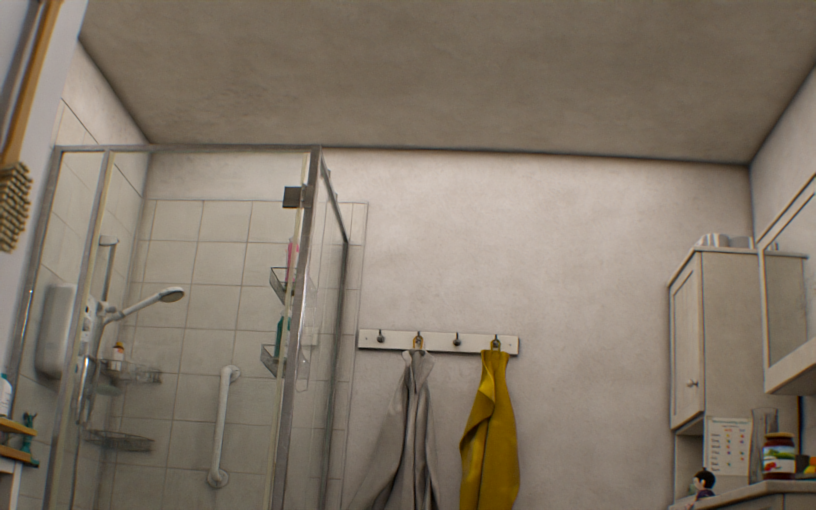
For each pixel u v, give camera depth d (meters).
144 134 3.813
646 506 3.312
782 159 3.193
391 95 3.362
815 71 2.810
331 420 3.481
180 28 2.979
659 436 3.378
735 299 3.036
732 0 2.542
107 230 3.487
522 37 2.897
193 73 3.283
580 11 2.713
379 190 3.762
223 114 3.598
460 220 3.691
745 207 3.588
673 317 3.423
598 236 3.616
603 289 3.554
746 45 2.773
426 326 3.584
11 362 2.758
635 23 2.741
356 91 3.351
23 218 1.155
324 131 3.696
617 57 2.954
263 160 3.853
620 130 3.470
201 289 3.711
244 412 3.554
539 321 3.545
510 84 3.208
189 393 3.597
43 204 2.897
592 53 2.948
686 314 3.235
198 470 3.509
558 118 3.426
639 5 2.641
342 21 2.890
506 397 3.350
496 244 3.648
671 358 3.415
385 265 3.670
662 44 2.840
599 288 3.557
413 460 3.356
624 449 3.378
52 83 1.197
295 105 3.490
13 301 1.146
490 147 3.726
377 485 3.270
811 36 2.658
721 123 3.317
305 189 2.803
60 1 1.123
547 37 2.882
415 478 3.294
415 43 2.992
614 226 3.620
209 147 2.891
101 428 3.547
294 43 3.043
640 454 3.367
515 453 3.289
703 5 2.592
